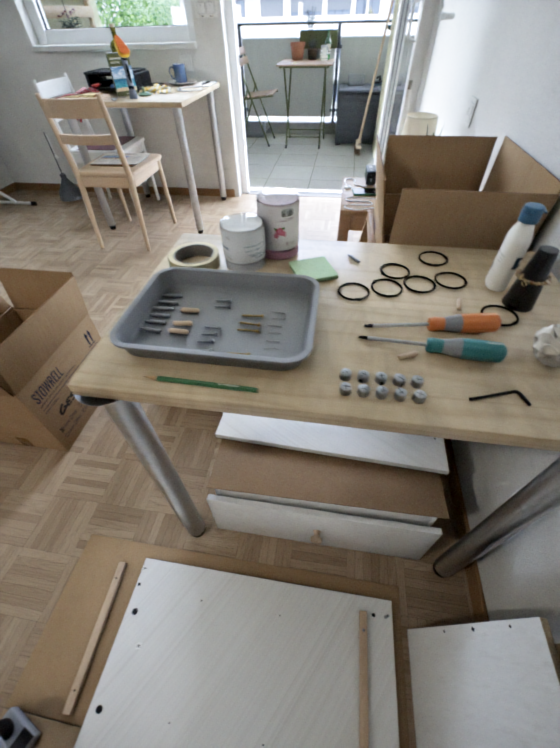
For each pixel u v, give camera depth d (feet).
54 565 3.168
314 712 2.418
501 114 3.341
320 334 1.753
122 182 6.502
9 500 3.605
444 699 2.230
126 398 1.561
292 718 2.400
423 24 4.222
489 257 2.253
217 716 2.414
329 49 11.310
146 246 7.256
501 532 2.114
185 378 1.561
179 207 8.959
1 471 3.838
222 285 2.024
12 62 7.910
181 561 3.155
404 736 2.363
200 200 9.263
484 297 1.946
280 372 1.575
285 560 3.160
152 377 1.544
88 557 3.193
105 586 3.028
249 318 1.840
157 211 8.808
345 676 2.547
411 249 2.347
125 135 8.693
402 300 1.942
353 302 1.938
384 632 2.723
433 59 6.339
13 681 2.614
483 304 1.901
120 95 6.474
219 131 8.308
